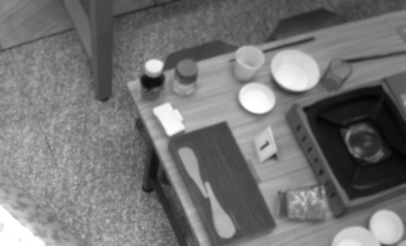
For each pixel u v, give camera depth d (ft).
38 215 4.186
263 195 4.862
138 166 7.477
